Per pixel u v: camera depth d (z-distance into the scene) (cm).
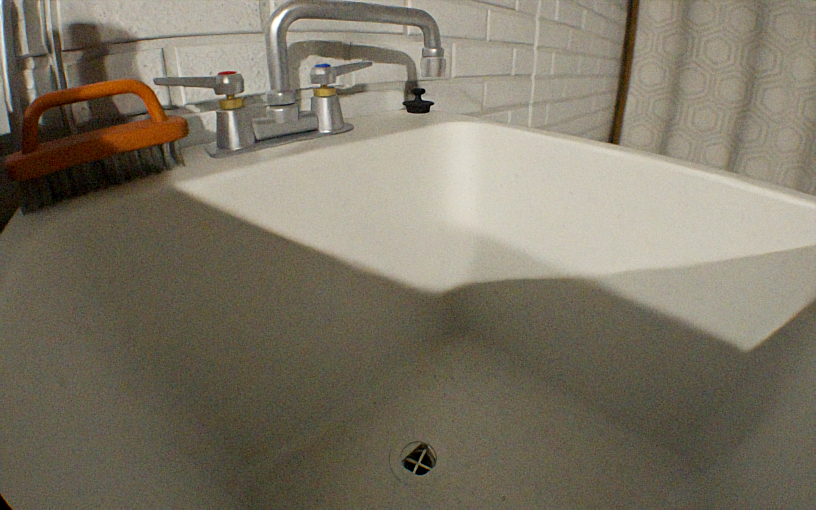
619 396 32.5
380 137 34.4
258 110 38.1
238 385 27.0
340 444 33.2
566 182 34.6
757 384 21.3
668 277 27.9
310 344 32.3
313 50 40.9
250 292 27.0
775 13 84.0
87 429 10.7
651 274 29.1
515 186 39.4
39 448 6.5
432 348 47.0
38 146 18.1
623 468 28.4
